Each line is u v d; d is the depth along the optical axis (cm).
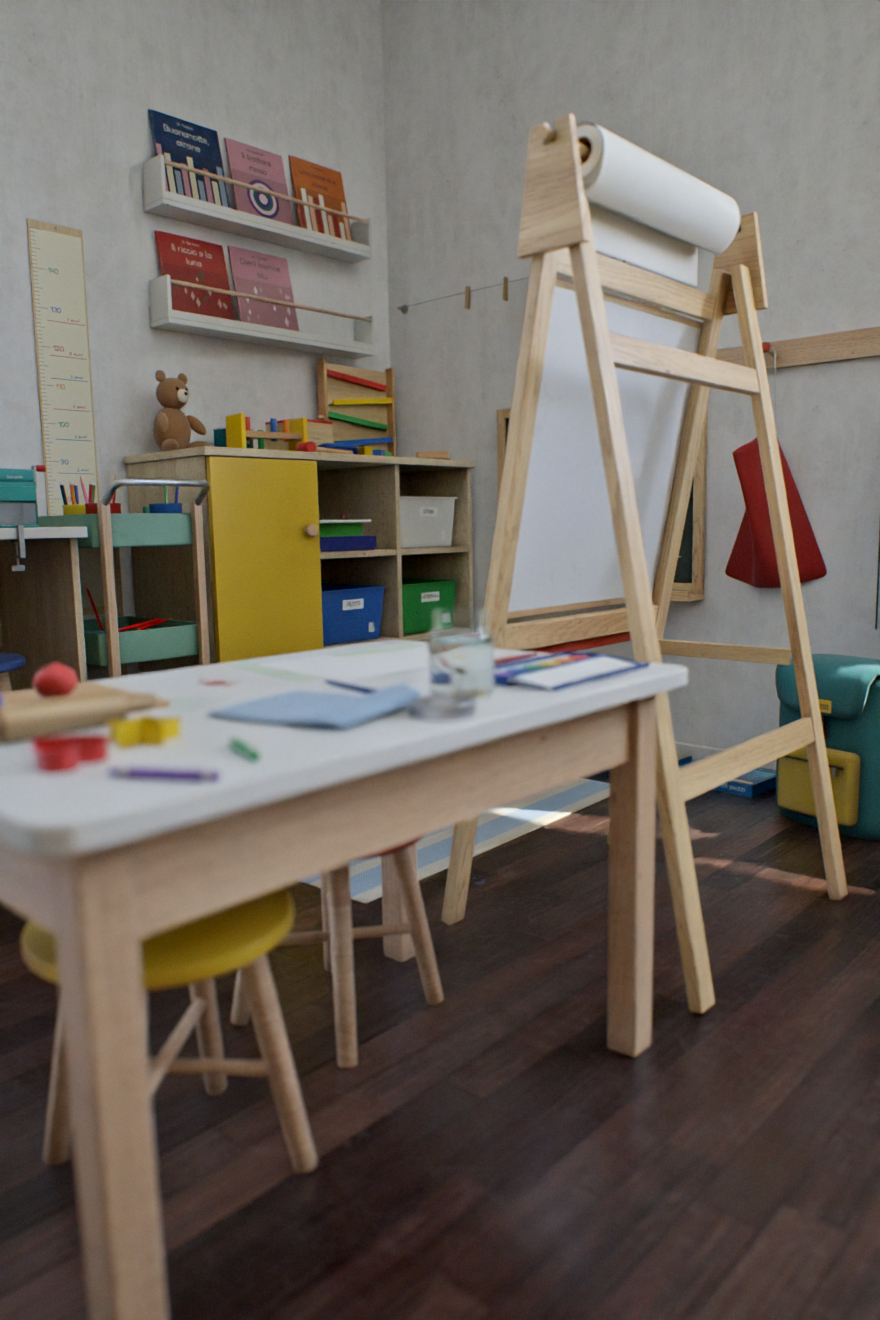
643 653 135.1
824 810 174.9
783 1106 114.1
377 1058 126.5
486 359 313.3
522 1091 118.4
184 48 272.8
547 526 161.2
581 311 135.3
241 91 288.1
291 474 261.4
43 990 146.9
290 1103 102.5
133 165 264.5
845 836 211.5
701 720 275.9
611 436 134.5
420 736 84.1
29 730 83.8
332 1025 135.2
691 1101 115.5
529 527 157.5
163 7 266.9
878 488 235.2
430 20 312.1
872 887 181.8
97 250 259.0
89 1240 70.9
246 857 76.8
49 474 253.9
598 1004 139.7
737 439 258.4
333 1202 99.3
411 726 88.0
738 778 249.3
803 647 174.8
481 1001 141.3
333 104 314.5
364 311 332.2
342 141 318.6
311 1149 104.1
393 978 149.1
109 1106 67.9
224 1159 106.5
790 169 240.1
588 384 158.8
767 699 261.5
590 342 134.9
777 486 174.2
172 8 268.9
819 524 246.2
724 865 195.3
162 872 71.1
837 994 140.9
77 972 66.4
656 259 165.4
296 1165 103.7
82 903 65.1
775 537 175.1
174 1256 92.0
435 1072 123.0
